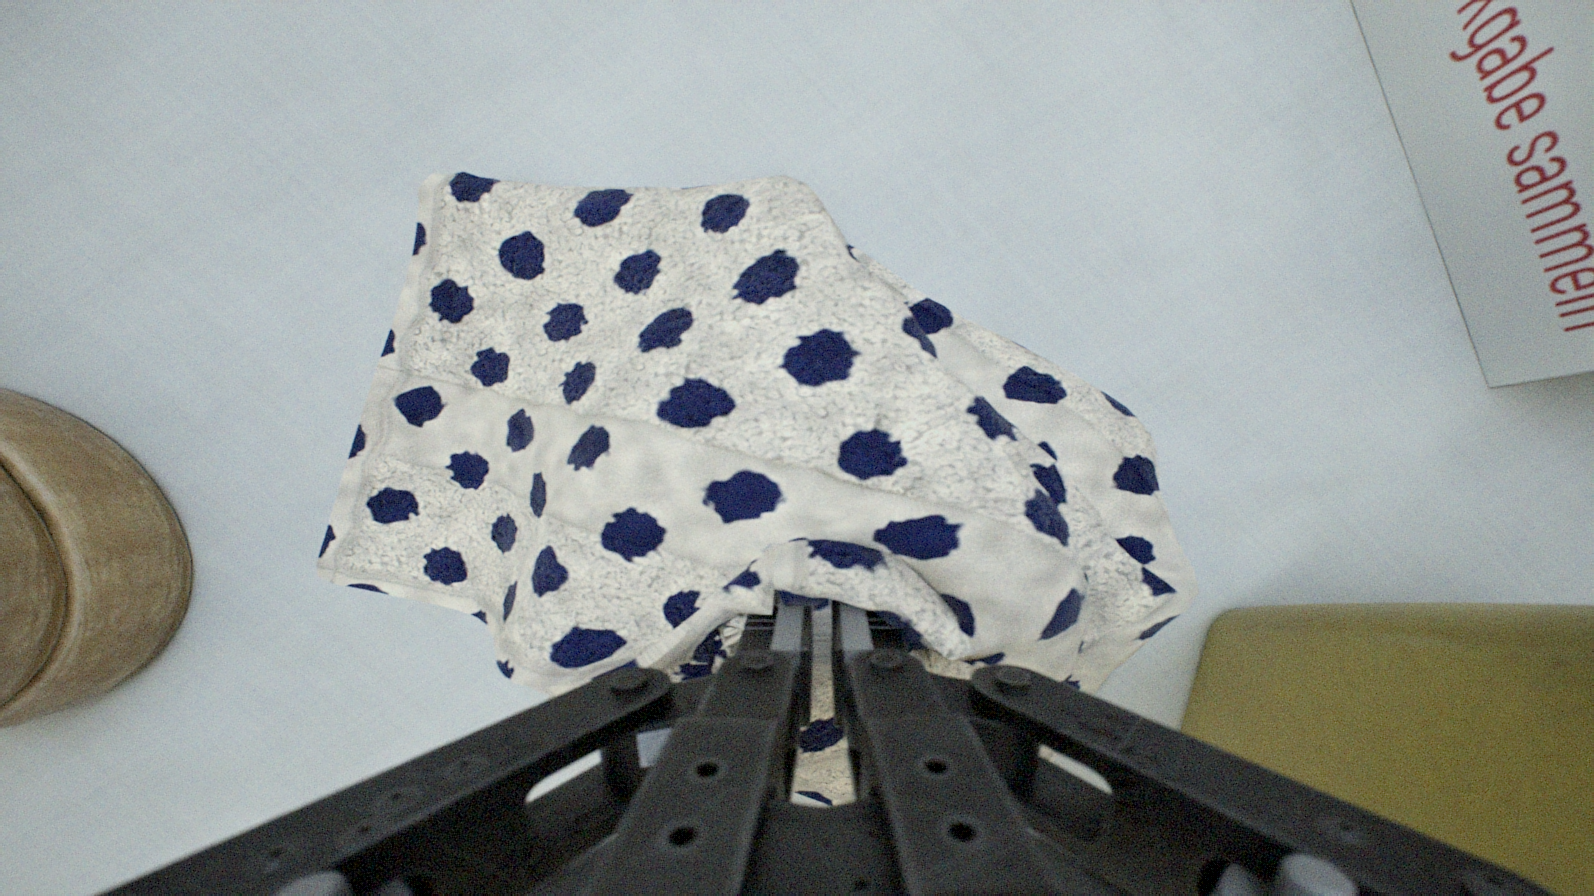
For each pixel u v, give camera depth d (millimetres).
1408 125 159
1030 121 159
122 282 156
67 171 153
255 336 159
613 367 127
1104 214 162
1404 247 165
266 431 162
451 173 156
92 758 170
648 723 78
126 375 159
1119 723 71
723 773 56
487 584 160
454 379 155
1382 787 100
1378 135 162
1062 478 125
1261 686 140
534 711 74
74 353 158
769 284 116
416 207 156
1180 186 162
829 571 107
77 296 156
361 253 157
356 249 157
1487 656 87
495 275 148
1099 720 72
